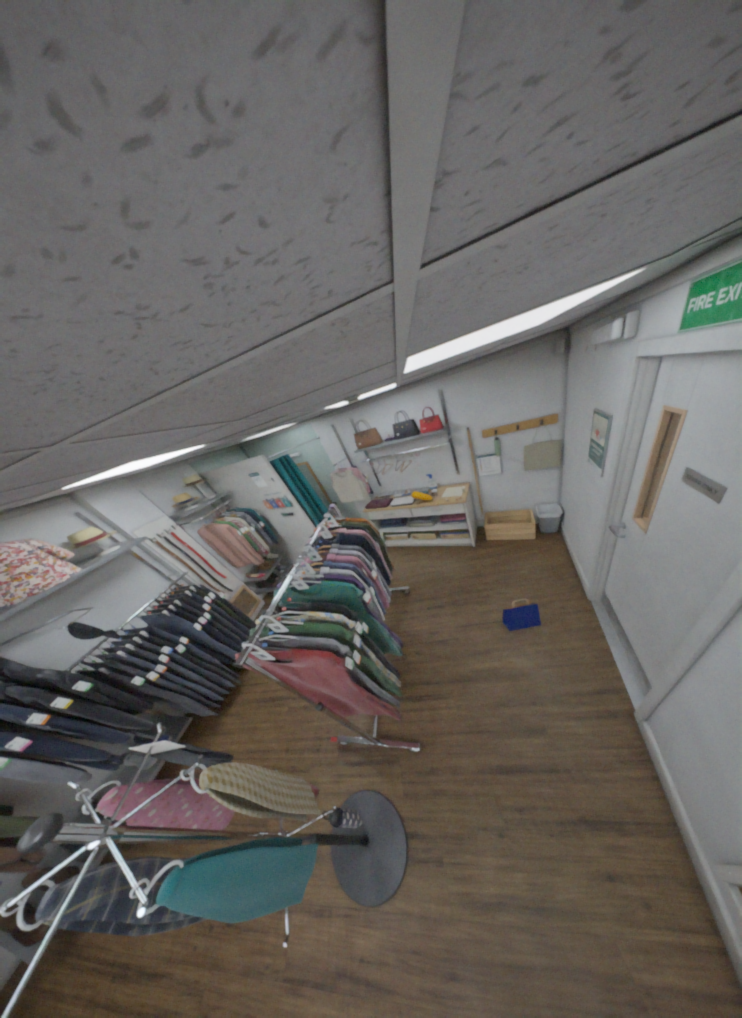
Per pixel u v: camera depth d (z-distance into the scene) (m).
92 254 0.117
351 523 1.864
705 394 0.775
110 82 0.070
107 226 0.107
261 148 0.098
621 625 1.582
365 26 0.076
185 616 1.938
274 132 0.094
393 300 0.290
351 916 1.047
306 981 0.952
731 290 0.588
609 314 1.186
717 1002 0.741
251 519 2.828
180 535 2.473
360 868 1.138
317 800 1.402
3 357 0.165
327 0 0.069
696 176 0.232
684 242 0.481
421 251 0.203
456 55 0.090
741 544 0.702
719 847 0.811
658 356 0.922
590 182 0.192
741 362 0.653
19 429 0.301
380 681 1.315
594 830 1.058
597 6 0.089
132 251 0.122
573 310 0.982
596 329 1.186
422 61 0.086
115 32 0.063
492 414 2.417
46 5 0.057
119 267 0.128
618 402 1.209
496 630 1.987
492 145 0.131
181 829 0.583
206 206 0.113
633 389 1.061
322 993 0.923
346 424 3.019
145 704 1.498
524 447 2.464
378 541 1.847
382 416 2.800
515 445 2.540
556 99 0.117
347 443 3.201
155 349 0.221
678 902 0.881
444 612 2.292
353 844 1.097
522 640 1.856
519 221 0.209
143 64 0.069
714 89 0.142
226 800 0.579
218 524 2.548
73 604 1.726
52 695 1.187
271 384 0.498
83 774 1.218
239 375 0.376
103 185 0.092
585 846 1.031
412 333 0.479
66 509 1.836
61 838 0.430
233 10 0.065
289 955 1.010
